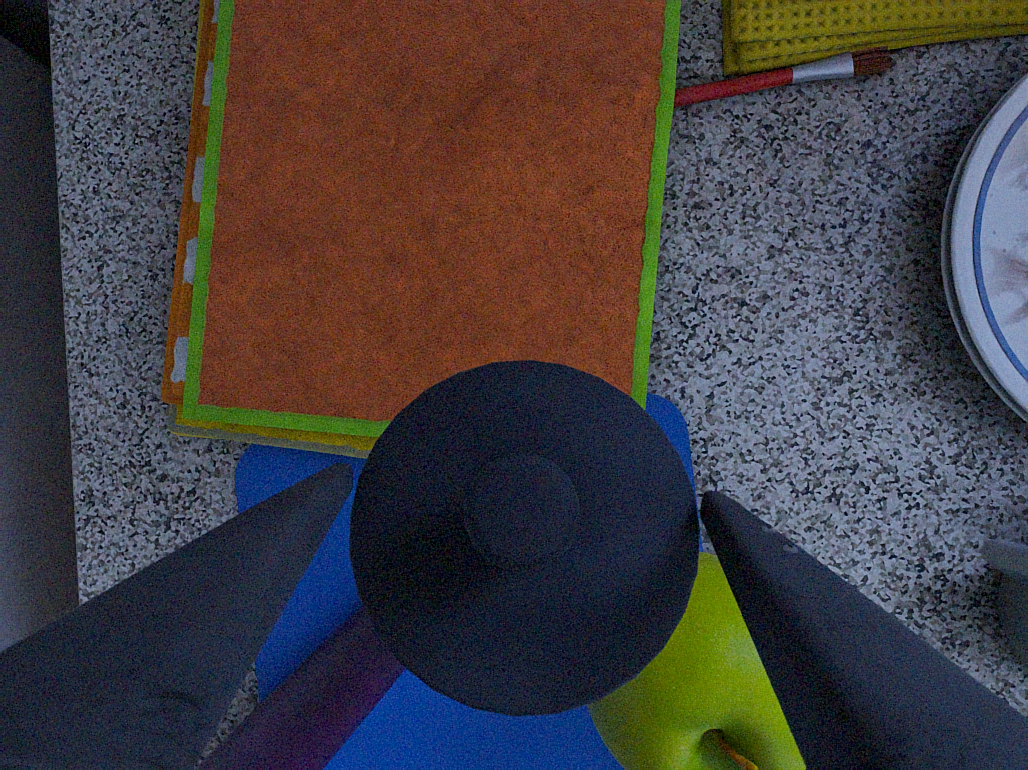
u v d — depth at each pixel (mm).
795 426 307
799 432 307
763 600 106
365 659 279
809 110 308
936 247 302
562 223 307
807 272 307
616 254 304
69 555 467
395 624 137
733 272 310
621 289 304
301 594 325
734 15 304
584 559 138
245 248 322
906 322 303
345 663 281
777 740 214
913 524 302
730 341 310
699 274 312
